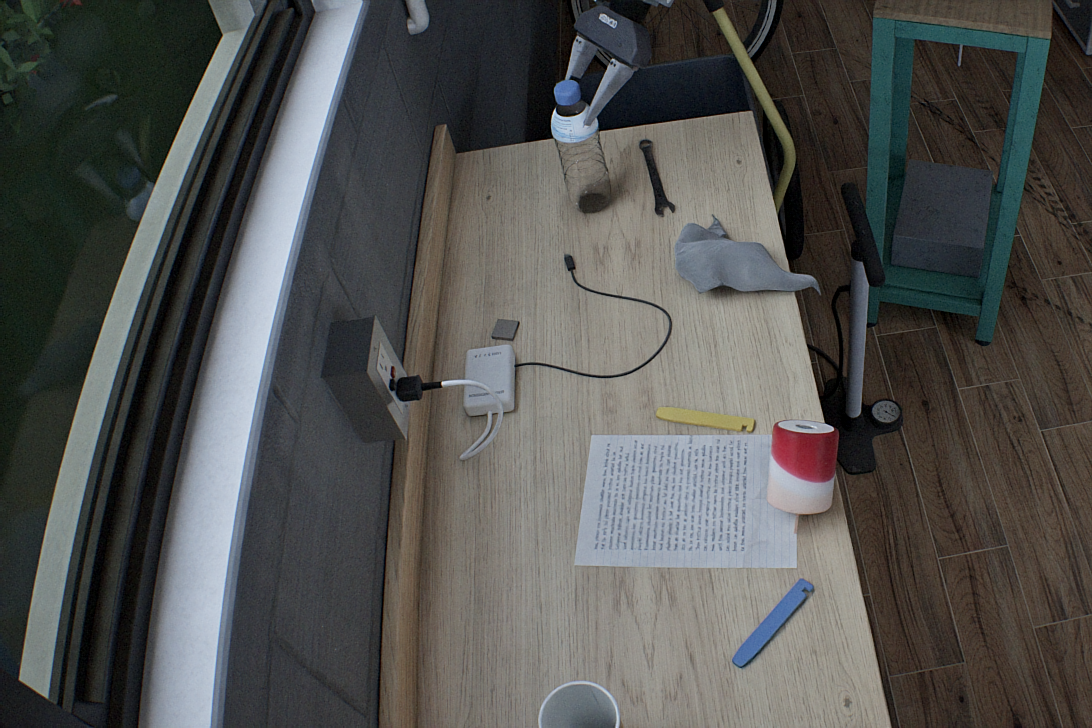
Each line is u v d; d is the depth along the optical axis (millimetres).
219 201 828
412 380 950
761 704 897
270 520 710
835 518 1029
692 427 1119
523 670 931
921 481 2061
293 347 815
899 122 2349
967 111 2883
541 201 1393
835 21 3246
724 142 1454
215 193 832
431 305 1230
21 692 437
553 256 1317
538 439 1120
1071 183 2648
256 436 719
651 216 1357
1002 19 1651
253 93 937
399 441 1055
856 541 1978
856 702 891
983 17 1657
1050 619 1824
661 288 1266
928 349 2297
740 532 1025
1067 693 1718
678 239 1256
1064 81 2963
